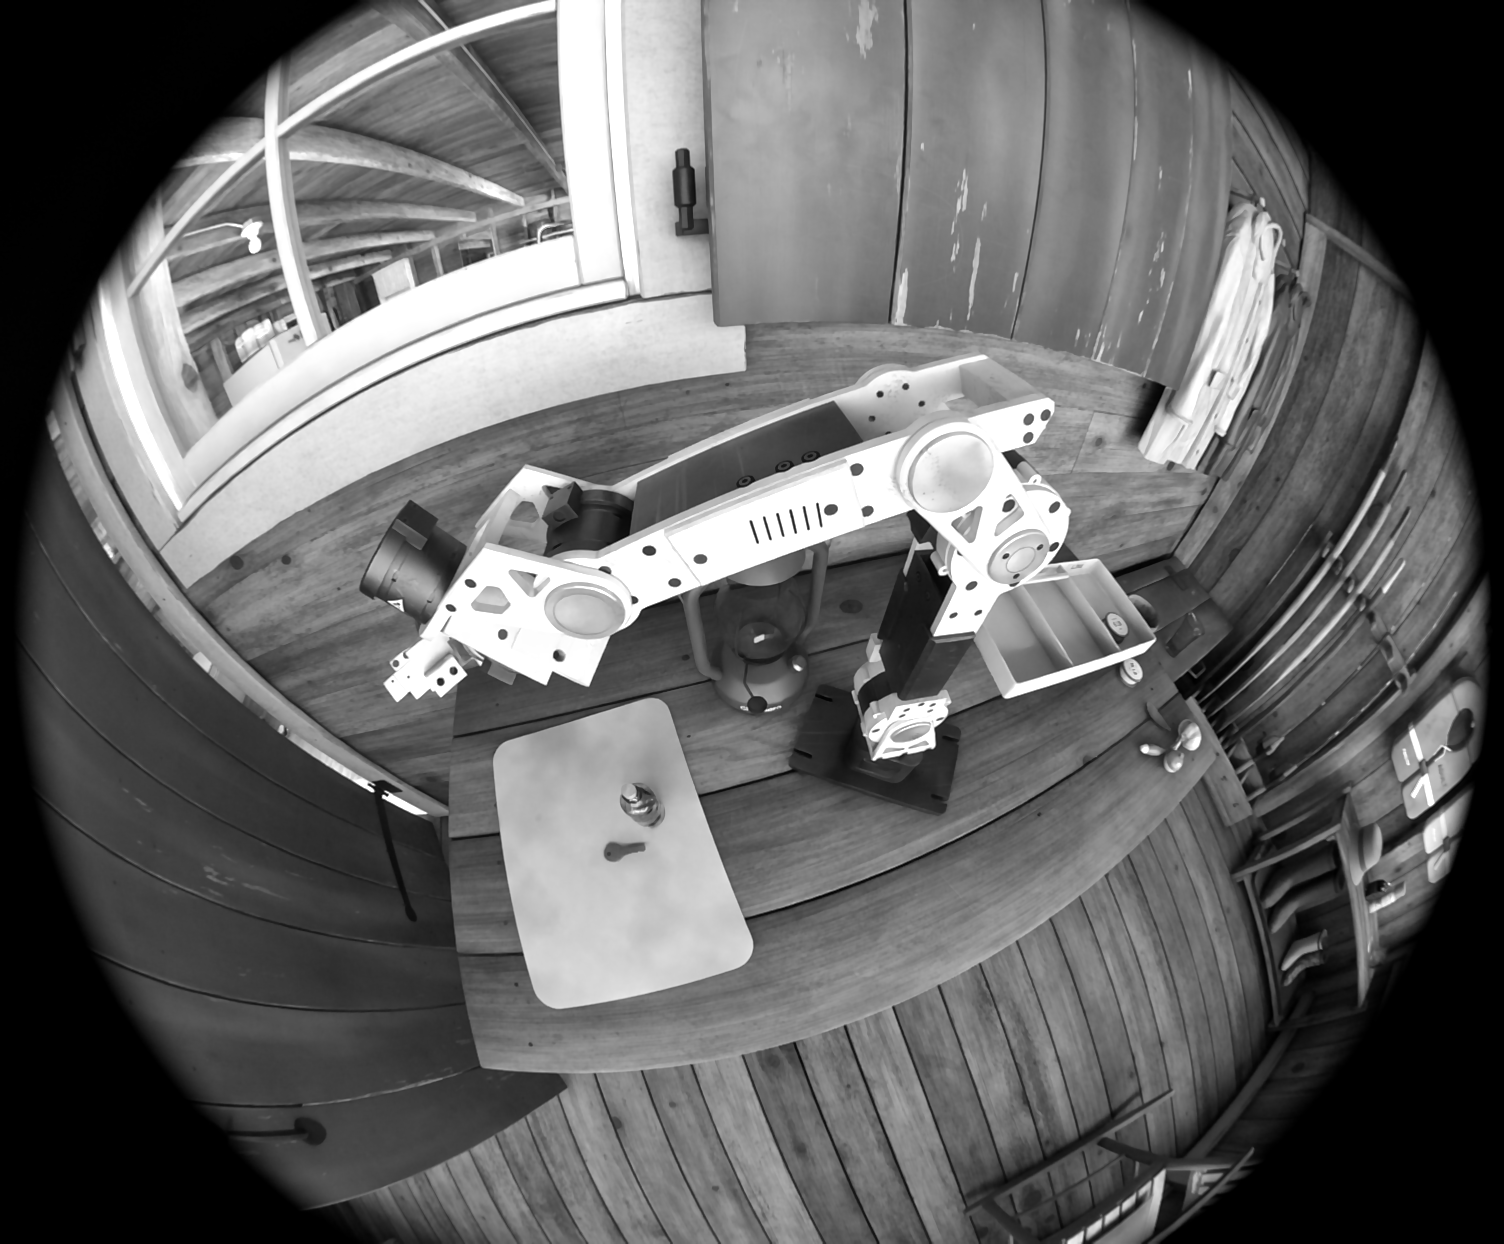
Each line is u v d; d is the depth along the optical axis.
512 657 0.232
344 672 0.572
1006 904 0.387
